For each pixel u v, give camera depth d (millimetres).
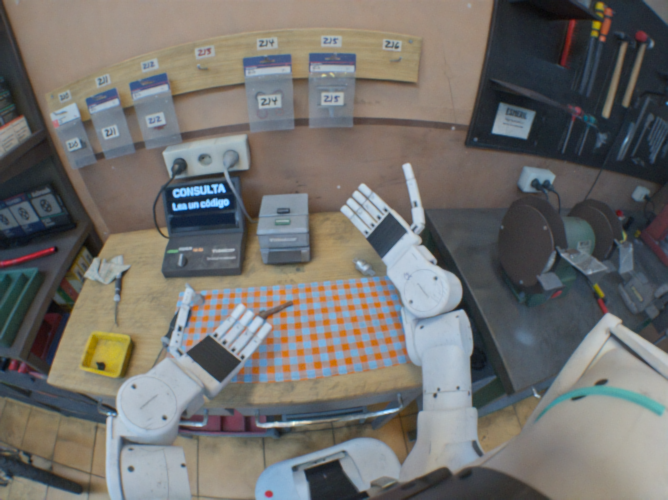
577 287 636
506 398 996
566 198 936
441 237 786
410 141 716
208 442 1060
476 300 621
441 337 385
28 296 449
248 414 563
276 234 623
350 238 771
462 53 532
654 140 675
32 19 262
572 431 63
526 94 456
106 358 472
